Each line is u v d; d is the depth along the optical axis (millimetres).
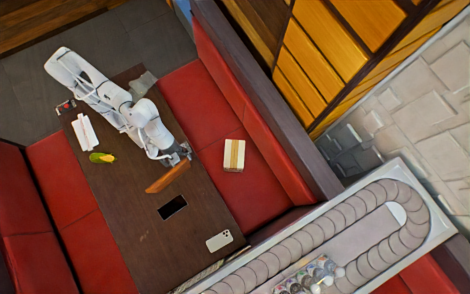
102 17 2677
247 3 1205
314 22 829
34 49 2590
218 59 1531
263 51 1314
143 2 2720
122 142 1584
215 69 1664
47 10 2390
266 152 1592
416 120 1107
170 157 967
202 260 1420
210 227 1462
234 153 1697
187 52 2575
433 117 1017
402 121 1177
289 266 1122
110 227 1464
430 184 1233
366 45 707
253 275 1115
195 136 1885
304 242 1146
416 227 1159
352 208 1180
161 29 2641
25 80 2509
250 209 1759
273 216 1757
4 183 1473
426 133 1096
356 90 910
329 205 1180
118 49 2587
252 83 1311
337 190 1180
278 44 1126
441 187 1185
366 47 711
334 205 1180
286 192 1688
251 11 1210
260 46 1315
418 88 1019
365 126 1422
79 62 881
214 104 1945
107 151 1571
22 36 2476
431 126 1058
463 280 1144
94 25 2654
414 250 1141
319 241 1147
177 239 1447
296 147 1230
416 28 594
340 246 1137
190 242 1443
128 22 2661
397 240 1146
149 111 885
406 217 1166
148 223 1469
